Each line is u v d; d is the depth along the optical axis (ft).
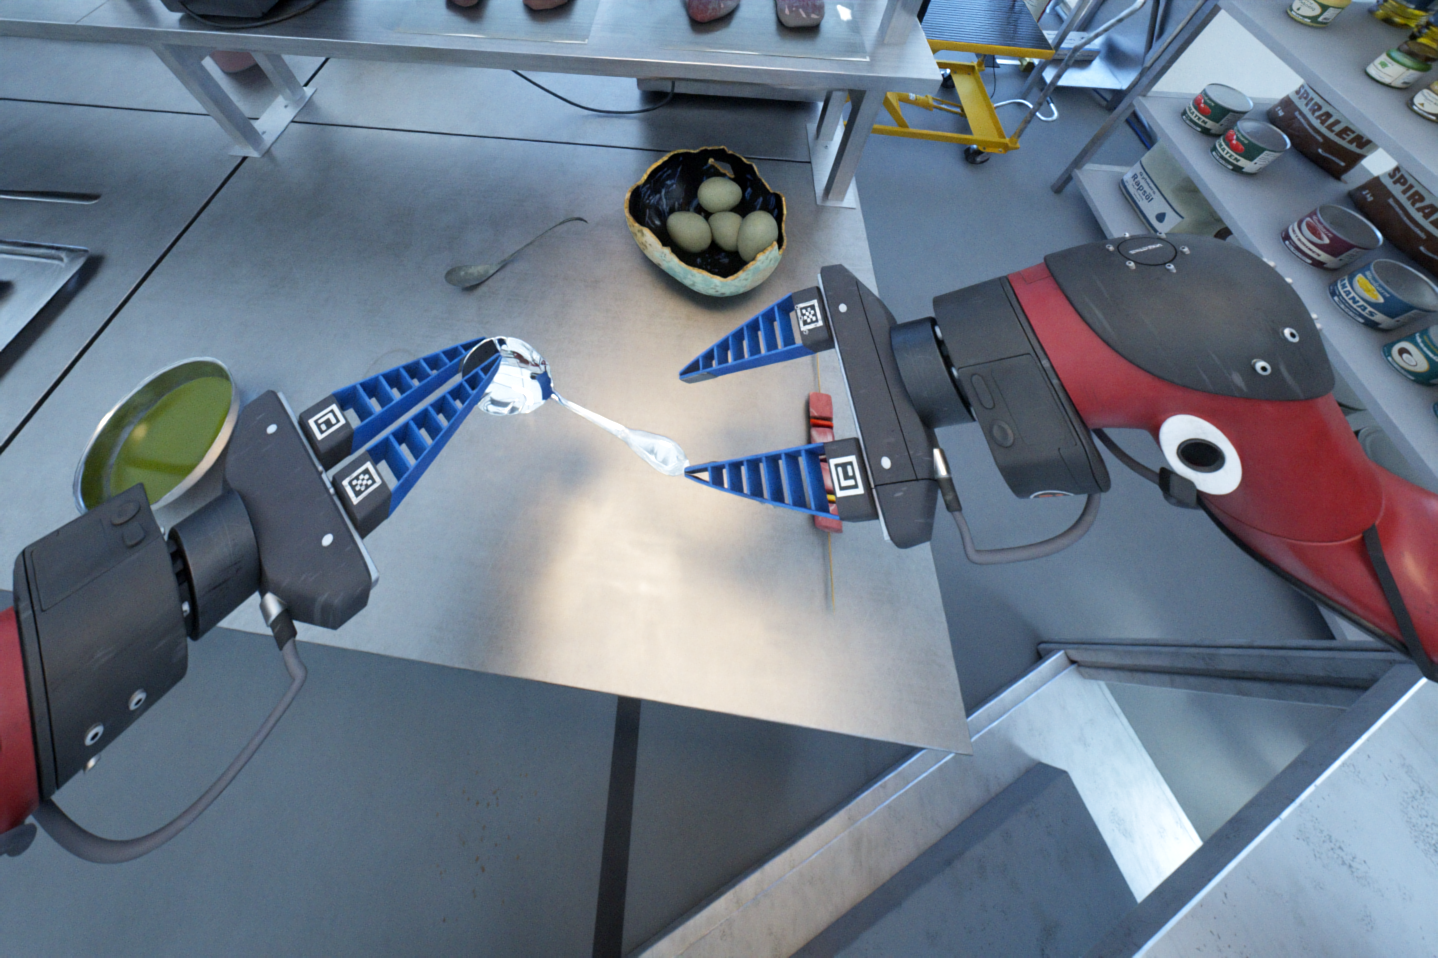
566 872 3.017
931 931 2.467
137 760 3.323
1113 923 2.476
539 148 3.405
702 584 1.922
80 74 3.975
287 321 2.625
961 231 5.924
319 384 2.417
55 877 3.025
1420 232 3.782
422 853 3.068
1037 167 6.548
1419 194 3.804
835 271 1.370
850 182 2.945
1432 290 3.383
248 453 1.166
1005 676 3.533
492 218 3.036
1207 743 3.321
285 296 2.718
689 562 1.965
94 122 3.617
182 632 0.904
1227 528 1.000
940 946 2.440
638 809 3.169
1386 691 1.711
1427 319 3.584
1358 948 1.344
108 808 3.194
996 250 5.753
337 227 3.005
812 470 1.173
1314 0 3.944
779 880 2.740
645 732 3.380
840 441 1.152
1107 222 5.456
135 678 0.854
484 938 2.873
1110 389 0.932
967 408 1.070
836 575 1.935
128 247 2.930
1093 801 2.902
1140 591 3.819
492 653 1.805
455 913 2.928
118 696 0.837
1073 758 3.008
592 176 3.241
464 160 3.342
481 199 3.130
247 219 3.050
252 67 4.010
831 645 1.809
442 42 2.299
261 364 2.482
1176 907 1.402
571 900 2.953
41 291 2.749
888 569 1.945
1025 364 0.995
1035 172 6.494
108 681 0.831
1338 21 4.065
